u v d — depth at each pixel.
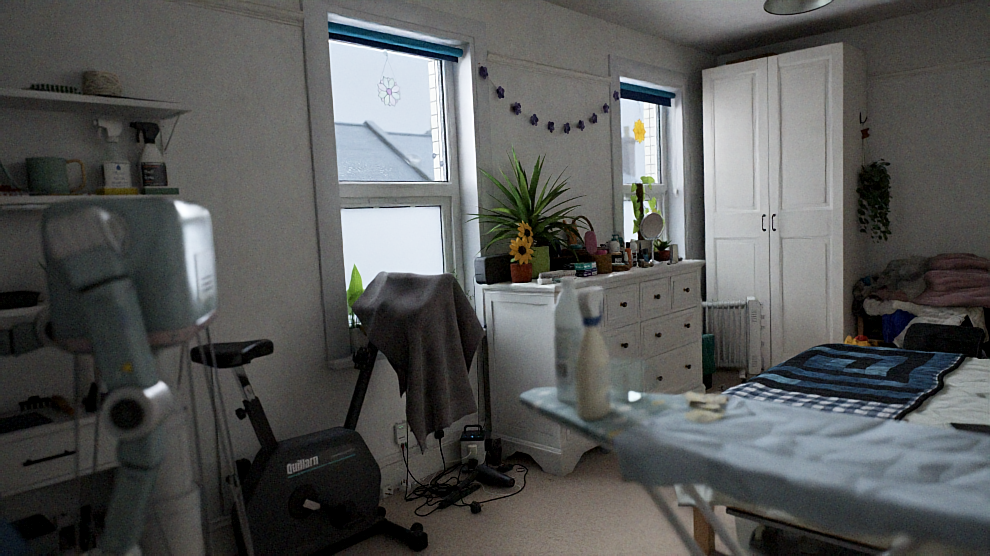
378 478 2.670
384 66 3.322
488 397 3.736
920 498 0.918
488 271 3.401
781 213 4.839
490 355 3.577
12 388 2.131
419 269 3.569
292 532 2.398
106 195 2.113
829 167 4.593
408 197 3.469
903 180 4.803
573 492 3.109
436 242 3.651
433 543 2.683
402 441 3.261
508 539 2.685
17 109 2.119
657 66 4.923
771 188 4.869
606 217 4.531
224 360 2.136
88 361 2.285
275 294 2.781
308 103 2.856
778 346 4.951
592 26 4.351
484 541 2.679
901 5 4.445
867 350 3.180
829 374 2.792
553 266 3.698
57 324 1.239
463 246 3.726
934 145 4.653
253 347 2.267
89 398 2.051
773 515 2.227
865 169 4.912
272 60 2.741
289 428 2.846
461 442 3.396
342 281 3.003
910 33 4.684
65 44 2.209
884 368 2.841
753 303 4.781
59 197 2.019
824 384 2.637
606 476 3.278
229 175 2.624
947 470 1.008
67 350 1.257
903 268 4.534
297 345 2.862
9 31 2.098
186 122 2.499
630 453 1.181
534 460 3.542
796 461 1.073
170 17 2.447
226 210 2.620
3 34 2.087
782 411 1.330
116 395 1.147
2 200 1.917
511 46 3.791
